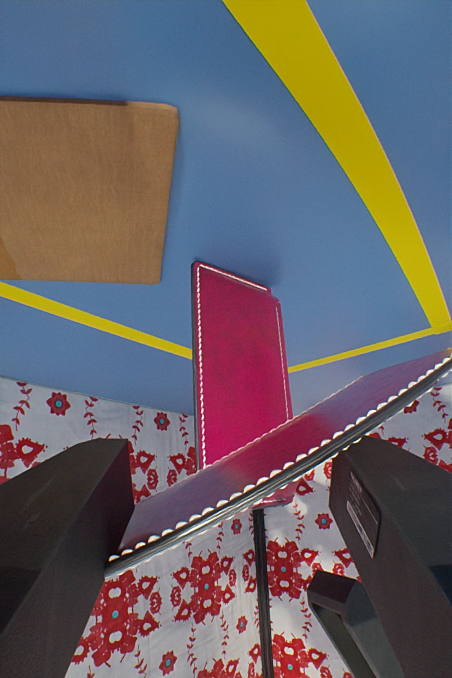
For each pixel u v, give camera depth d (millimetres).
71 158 159
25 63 117
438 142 160
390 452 96
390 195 198
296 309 333
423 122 150
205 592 645
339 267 270
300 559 742
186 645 569
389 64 125
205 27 112
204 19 109
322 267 269
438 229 227
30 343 375
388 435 710
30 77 122
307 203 205
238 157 172
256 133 159
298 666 664
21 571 52
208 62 125
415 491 75
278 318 273
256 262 260
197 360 223
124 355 422
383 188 192
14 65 117
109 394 587
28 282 264
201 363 222
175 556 620
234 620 677
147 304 310
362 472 86
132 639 498
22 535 61
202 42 117
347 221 220
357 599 117
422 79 130
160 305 313
